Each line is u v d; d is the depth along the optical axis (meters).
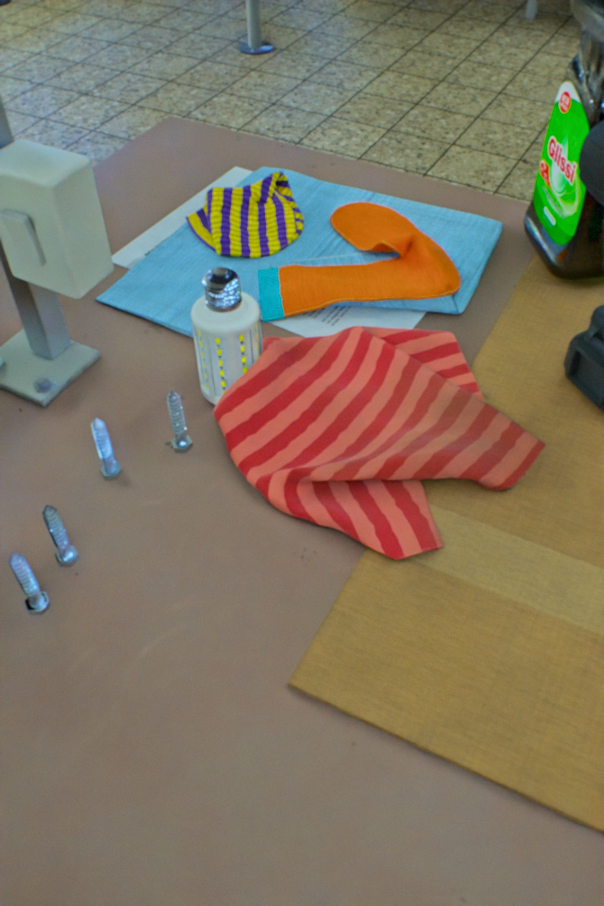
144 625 0.495
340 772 0.431
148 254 0.767
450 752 0.431
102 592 0.512
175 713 0.456
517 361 0.645
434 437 0.571
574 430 0.592
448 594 0.499
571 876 0.391
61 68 3.434
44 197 0.499
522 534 0.529
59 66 3.451
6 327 0.700
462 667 0.465
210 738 0.445
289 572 0.520
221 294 0.560
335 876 0.395
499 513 0.541
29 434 0.610
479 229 0.781
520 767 0.424
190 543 0.537
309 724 0.450
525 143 2.857
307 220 0.799
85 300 0.724
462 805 0.417
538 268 0.732
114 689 0.467
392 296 0.685
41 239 0.529
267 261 0.751
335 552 0.529
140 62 3.449
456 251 0.755
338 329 0.685
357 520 0.526
